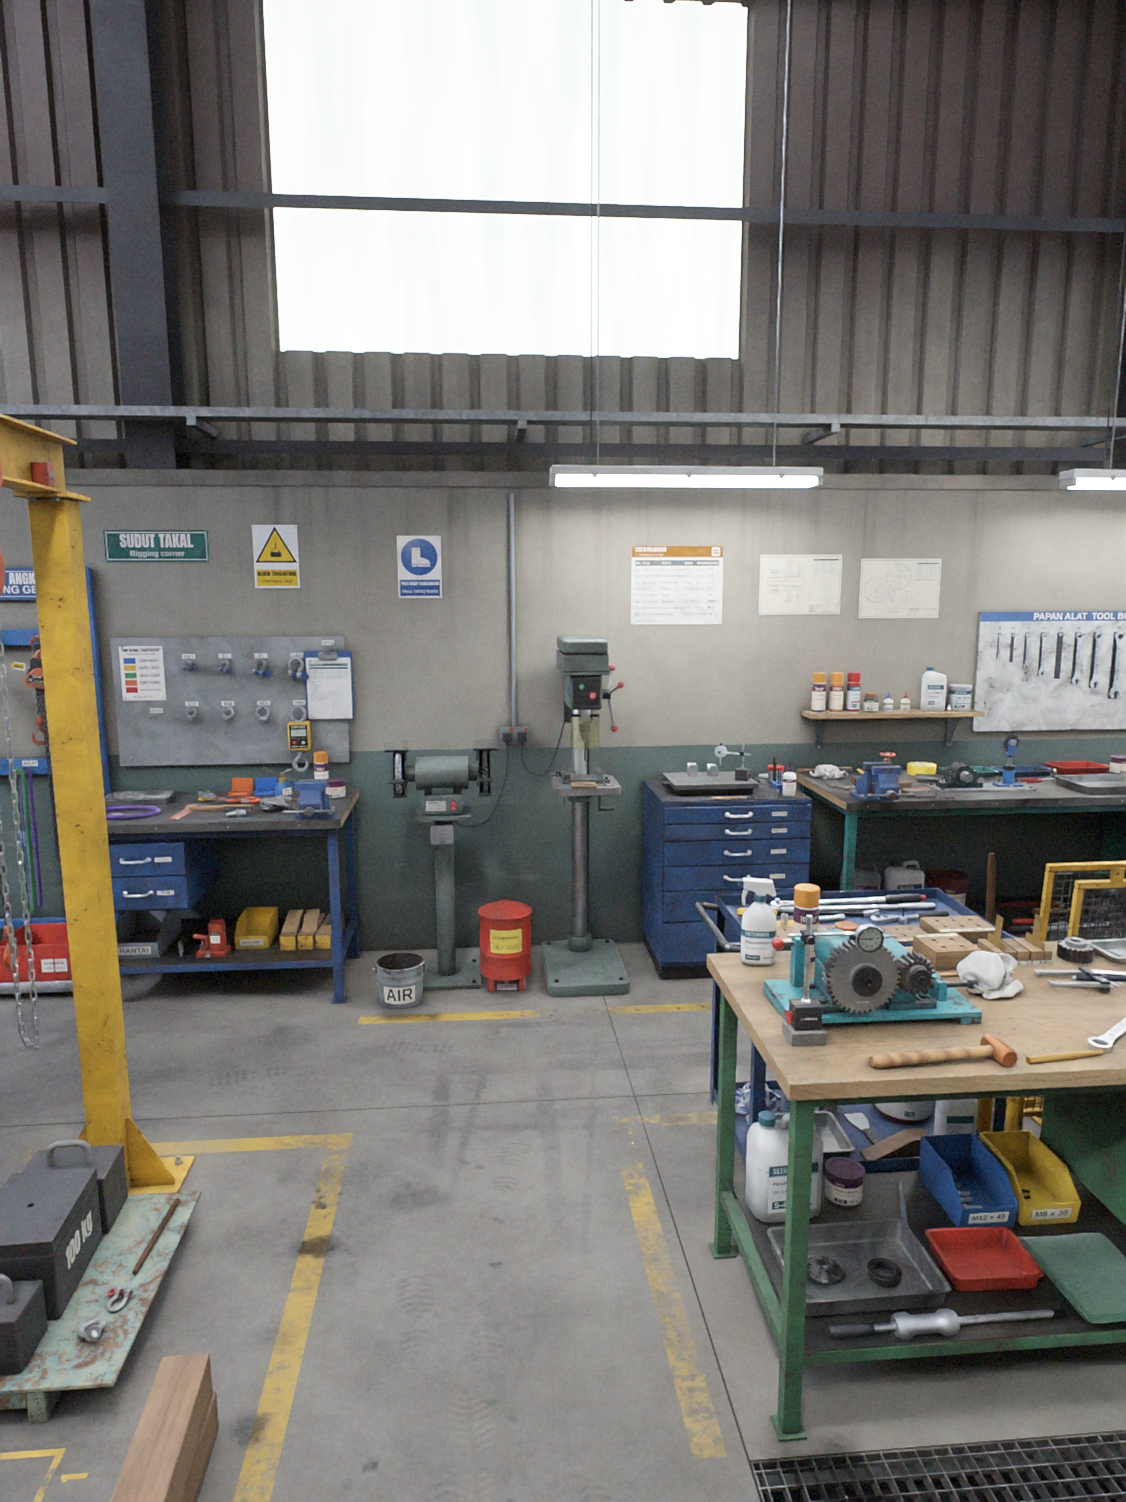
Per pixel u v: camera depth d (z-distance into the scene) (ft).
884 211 15.314
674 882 14.551
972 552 15.967
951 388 16.389
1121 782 15.316
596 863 16.317
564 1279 8.481
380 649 15.407
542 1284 8.421
